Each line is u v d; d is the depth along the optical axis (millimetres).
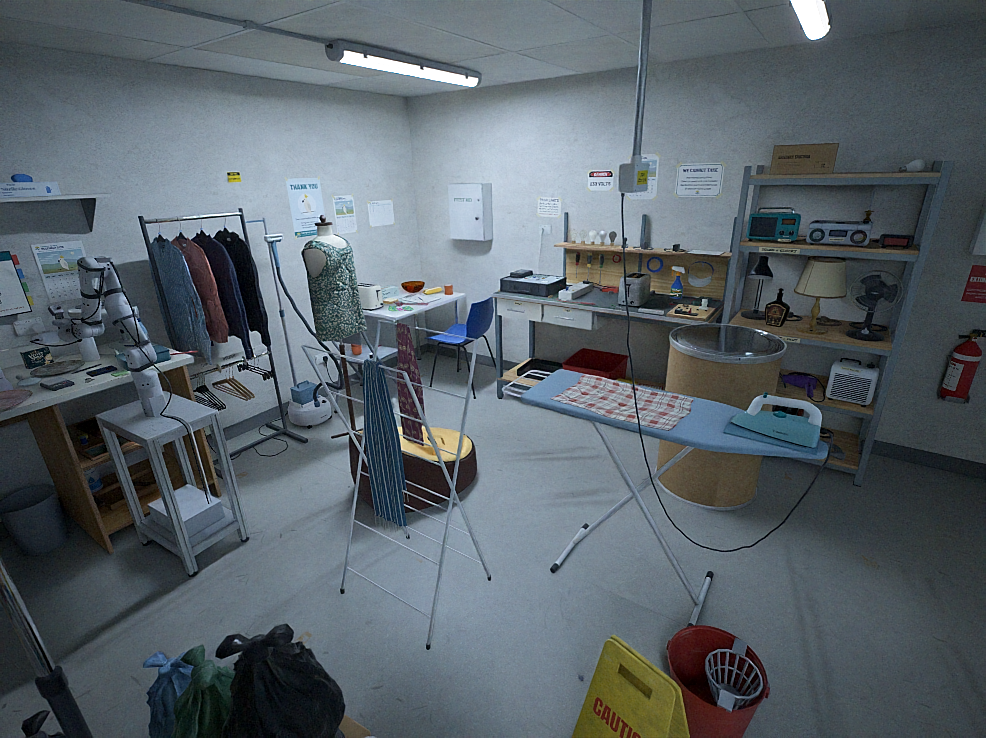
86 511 2544
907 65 2593
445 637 2045
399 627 2096
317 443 3546
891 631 2020
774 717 1718
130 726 1744
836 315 3118
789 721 1705
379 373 1667
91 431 2650
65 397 2223
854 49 2687
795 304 3226
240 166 3340
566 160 3779
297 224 3765
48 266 2622
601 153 3616
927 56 2542
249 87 3293
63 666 1965
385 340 4752
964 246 2689
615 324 3980
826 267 2704
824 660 1910
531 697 1804
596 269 3886
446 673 1898
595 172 3682
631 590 2248
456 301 4542
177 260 2727
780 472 3075
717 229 3344
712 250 3403
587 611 2148
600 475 3092
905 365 3001
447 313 4960
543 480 3057
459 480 2922
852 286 2725
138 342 2203
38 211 2552
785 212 2810
